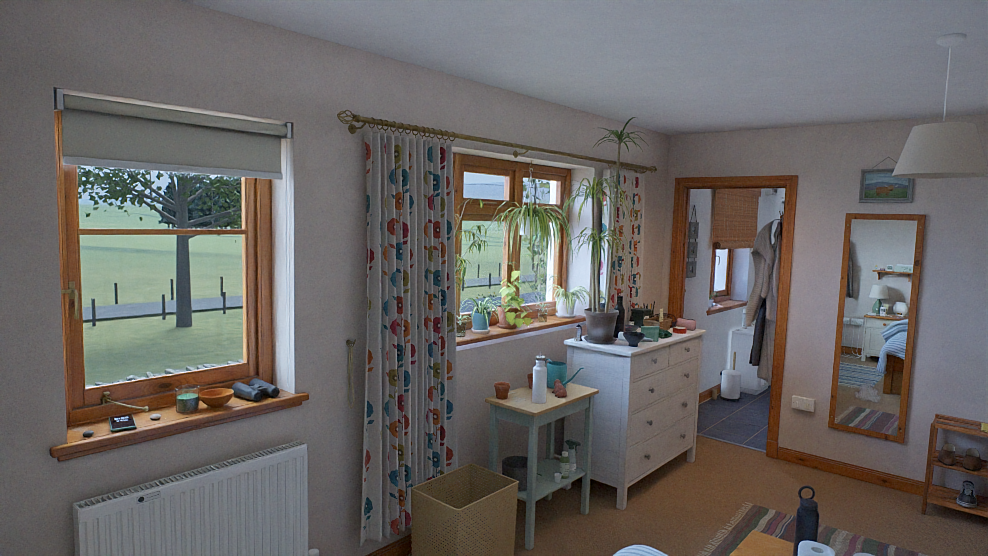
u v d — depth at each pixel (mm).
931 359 3840
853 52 2440
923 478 3899
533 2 1996
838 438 4214
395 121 2803
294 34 2390
